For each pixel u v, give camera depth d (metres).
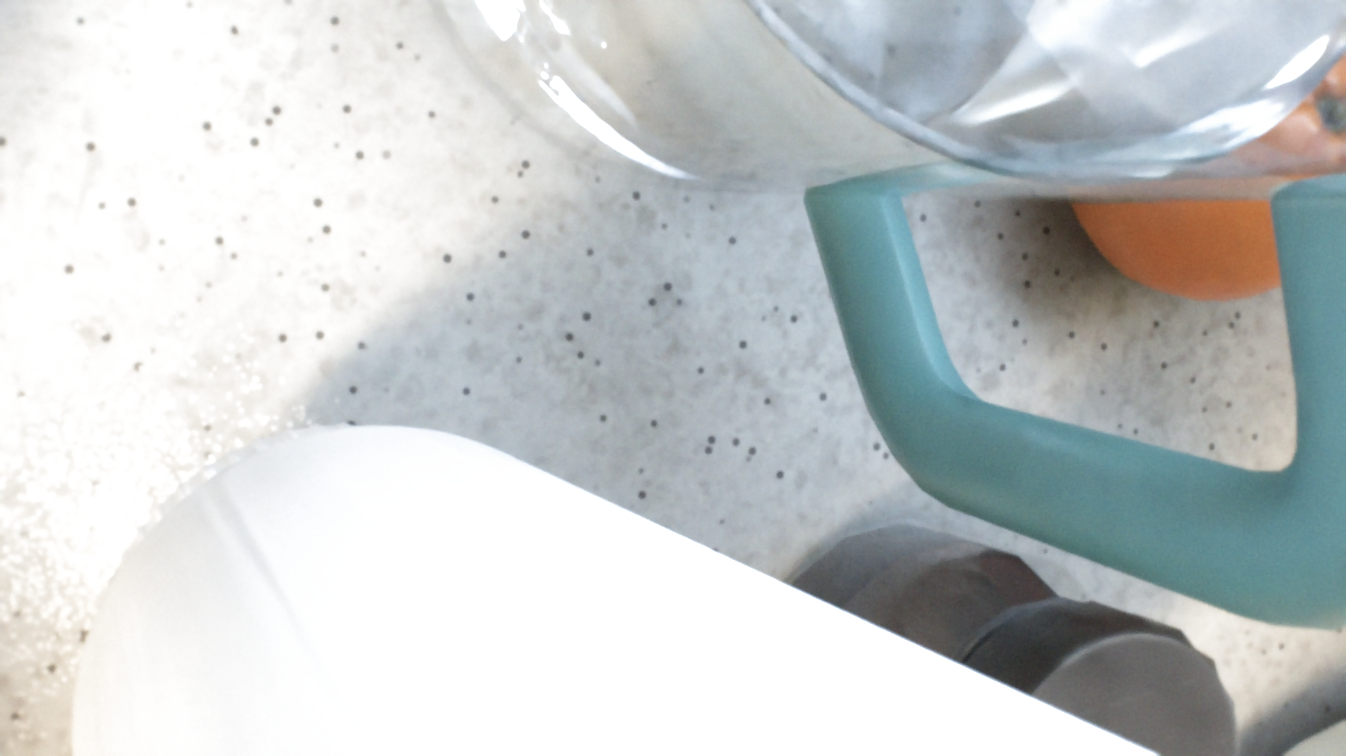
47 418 0.228
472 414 0.251
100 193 0.228
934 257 0.279
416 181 0.245
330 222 0.241
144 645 0.137
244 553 0.137
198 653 0.120
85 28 0.225
